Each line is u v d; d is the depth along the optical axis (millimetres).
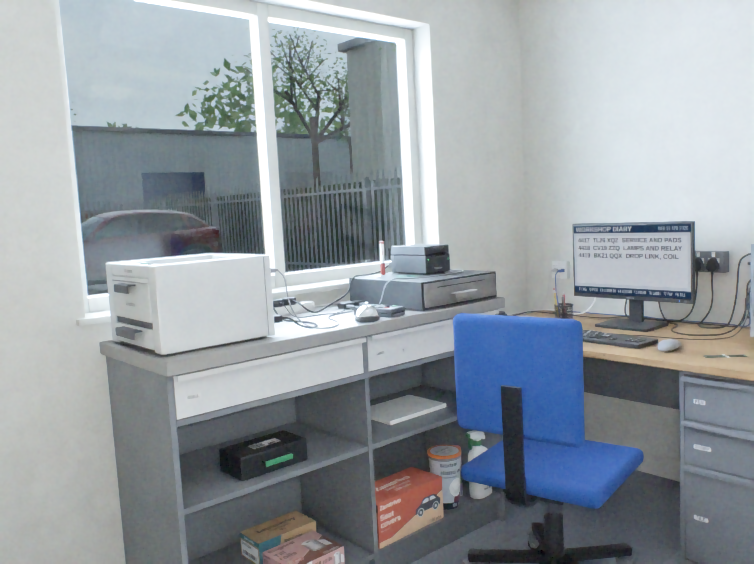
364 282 2670
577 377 1882
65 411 2134
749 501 2163
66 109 2200
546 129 3439
